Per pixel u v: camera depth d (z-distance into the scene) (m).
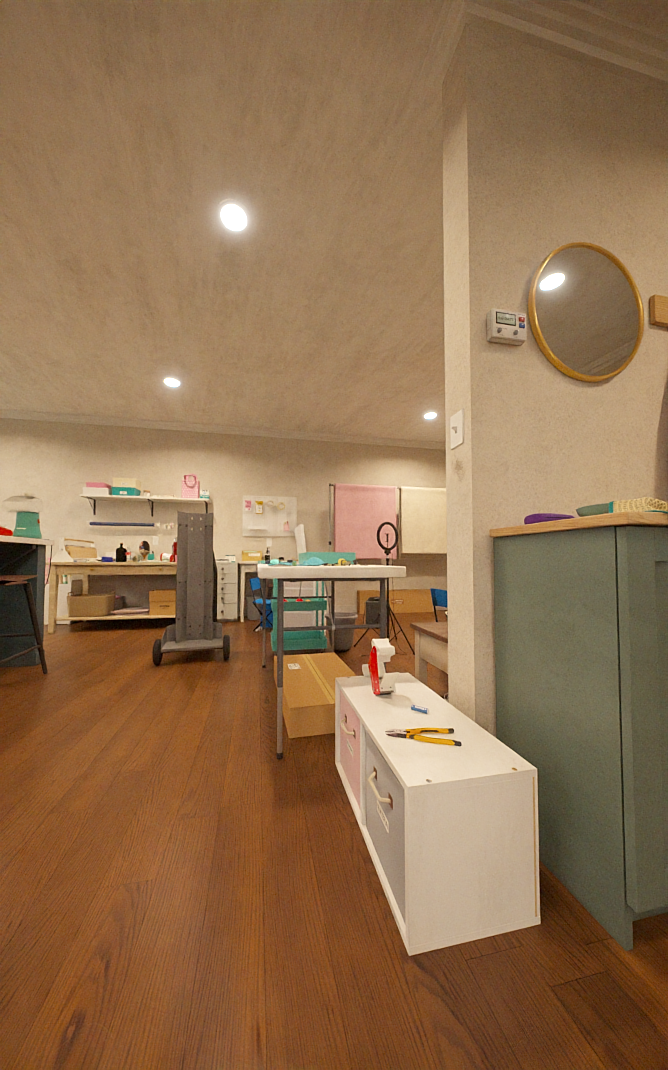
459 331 1.089
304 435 4.707
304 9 1.093
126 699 1.797
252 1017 0.548
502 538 0.972
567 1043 0.519
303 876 0.792
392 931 0.675
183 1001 0.567
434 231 1.830
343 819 0.967
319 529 4.752
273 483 4.647
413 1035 0.527
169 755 1.282
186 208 1.712
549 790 0.810
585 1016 0.550
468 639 1.031
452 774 0.680
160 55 1.193
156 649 2.319
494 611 1.002
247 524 4.539
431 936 0.643
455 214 1.116
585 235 1.133
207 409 3.994
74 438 4.186
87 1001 0.567
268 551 4.365
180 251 1.951
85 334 2.670
